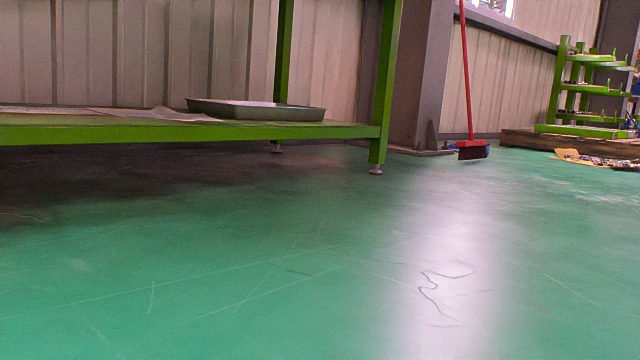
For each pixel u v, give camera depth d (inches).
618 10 254.95
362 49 117.06
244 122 59.04
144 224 40.80
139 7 77.36
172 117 56.51
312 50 106.83
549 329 27.53
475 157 106.36
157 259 33.17
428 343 24.79
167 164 70.39
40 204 44.19
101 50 74.31
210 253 35.20
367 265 35.44
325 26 108.86
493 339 25.79
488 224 50.73
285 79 89.54
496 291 32.52
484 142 107.80
